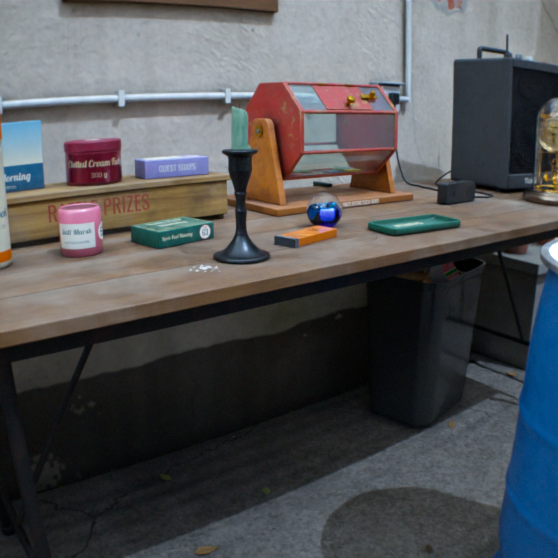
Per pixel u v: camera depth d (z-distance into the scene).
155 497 1.569
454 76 1.904
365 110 1.489
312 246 1.108
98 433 1.648
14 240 1.104
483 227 1.288
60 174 1.433
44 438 1.552
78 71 1.397
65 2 1.332
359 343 2.188
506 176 1.793
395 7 1.944
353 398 2.137
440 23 2.088
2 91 1.300
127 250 1.089
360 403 2.097
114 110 1.477
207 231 1.166
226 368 1.863
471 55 2.225
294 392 2.053
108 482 1.624
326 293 2.038
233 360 1.872
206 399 1.844
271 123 1.434
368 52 1.918
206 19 1.563
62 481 1.609
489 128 1.816
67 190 1.151
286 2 1.695
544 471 0.970
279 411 2.033
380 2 1.901
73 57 1.381
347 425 1.951
